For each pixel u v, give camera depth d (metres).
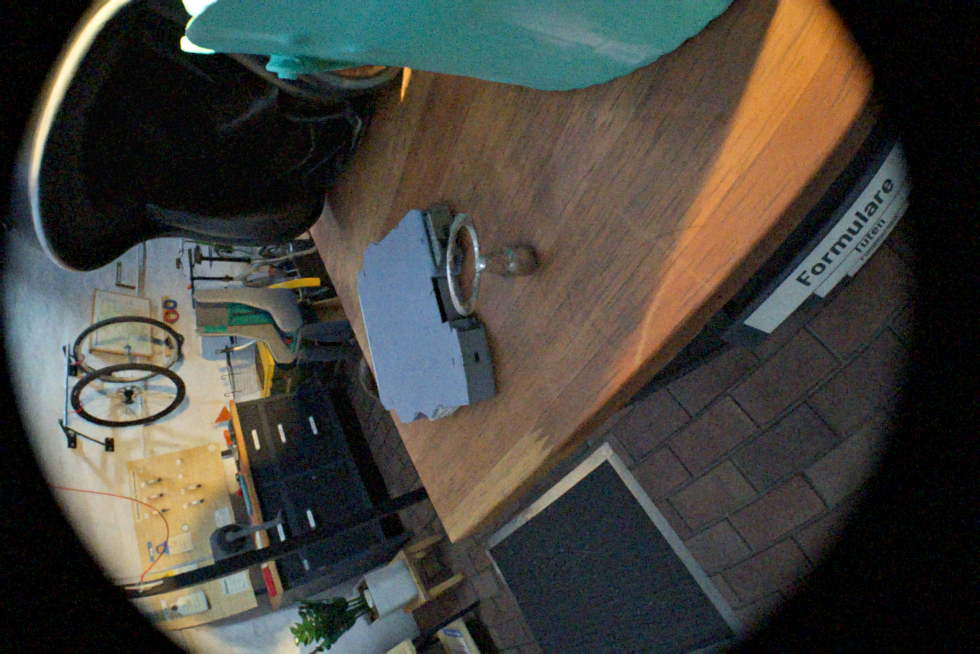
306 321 2.578
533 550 1.533
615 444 1.218
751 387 0.900
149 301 3.349
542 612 1.508
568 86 0.142
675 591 1.053
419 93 0.234
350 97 0.216
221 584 2.066
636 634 1.156
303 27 0.078
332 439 2.631
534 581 1.538
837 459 0.744
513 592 1.648
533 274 0.172
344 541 2.187
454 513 0.237
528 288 0.175
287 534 2.099
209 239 0.309
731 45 0.103
